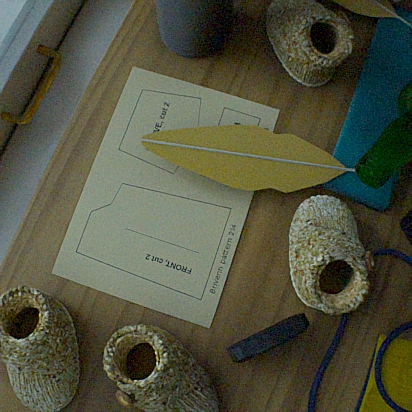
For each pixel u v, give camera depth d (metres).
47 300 0.368
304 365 0.408
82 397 0.403
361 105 0.439
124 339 0.361
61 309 0.380
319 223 0.394
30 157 0.582
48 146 0.585
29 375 0.367
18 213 0.567
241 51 0.471
